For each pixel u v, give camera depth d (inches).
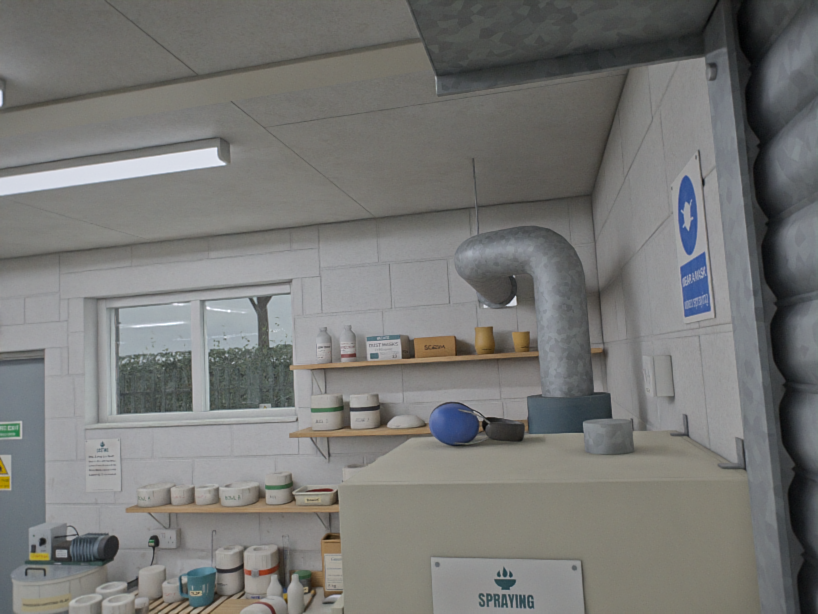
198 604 104.59
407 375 111.04
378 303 113.17
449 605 32.15
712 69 22.28
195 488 112.35
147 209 99.46
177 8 45.18
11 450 136.88
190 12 45.77
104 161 73.57
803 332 18.76
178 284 122.52
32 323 129.51
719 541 29.73
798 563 21.51
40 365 136.83
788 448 20.76
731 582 29.49
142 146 72.00
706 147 35.01
